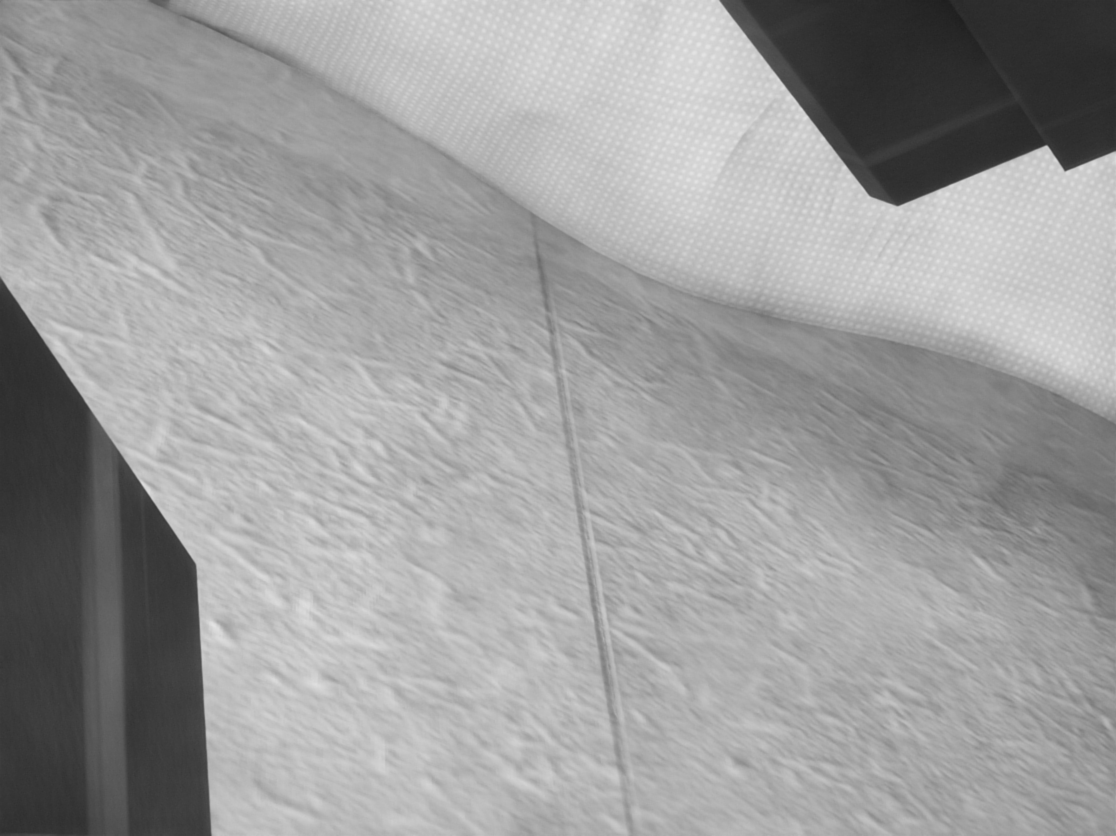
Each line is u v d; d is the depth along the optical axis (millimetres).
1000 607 560
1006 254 521
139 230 525
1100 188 516
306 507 454
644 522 514
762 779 444
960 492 610
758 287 528
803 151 509
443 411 516
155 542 92
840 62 194
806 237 519
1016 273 523
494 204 636
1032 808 482
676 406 575
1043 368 534
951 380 680
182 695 91
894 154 202
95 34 613
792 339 650
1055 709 526
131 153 559
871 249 520
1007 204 516
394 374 521
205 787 91
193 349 489
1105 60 191
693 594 495
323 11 500
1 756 76
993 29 189
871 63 195
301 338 515
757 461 569
